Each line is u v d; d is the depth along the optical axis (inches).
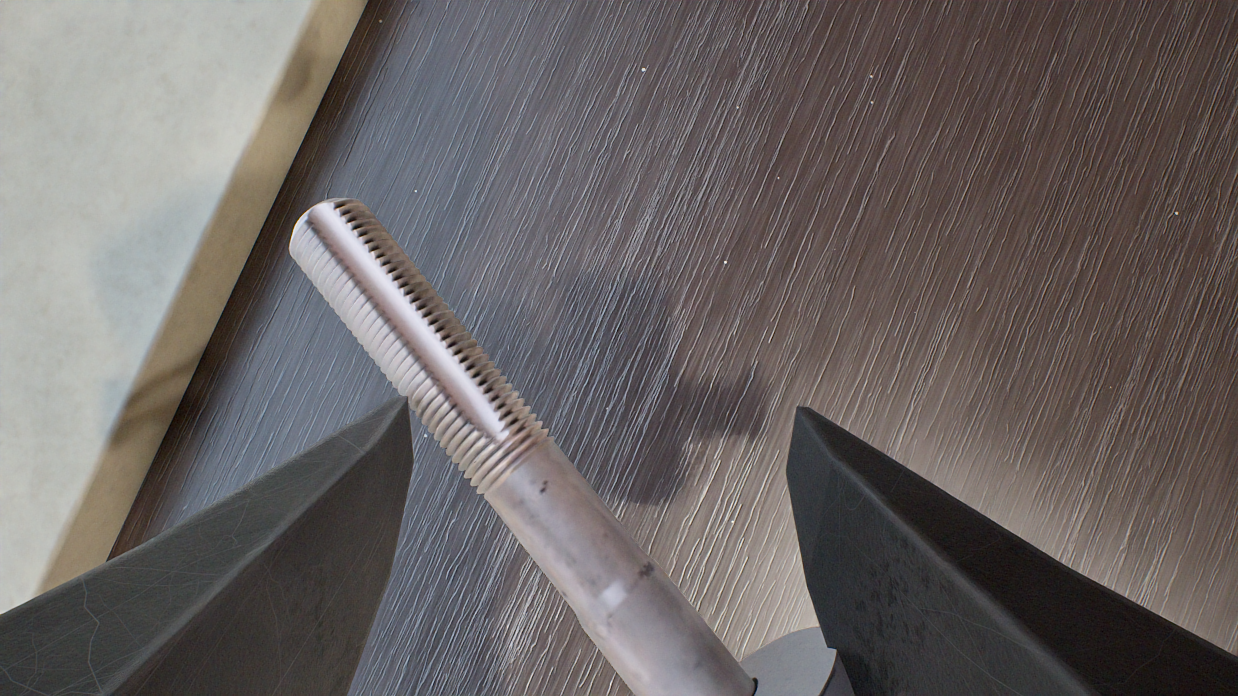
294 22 8.89
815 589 3.46
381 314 3.80
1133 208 8.76
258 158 9.05
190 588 2.21
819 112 9.21
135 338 8.66
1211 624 8.23
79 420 8.62
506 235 9.41
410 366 3.77
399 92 9.74
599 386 9.11
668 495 8.90
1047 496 8.52
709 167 9.26
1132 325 8.63
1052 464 8.55
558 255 9.32
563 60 9.58
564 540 3.58
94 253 8.82
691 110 9.36
